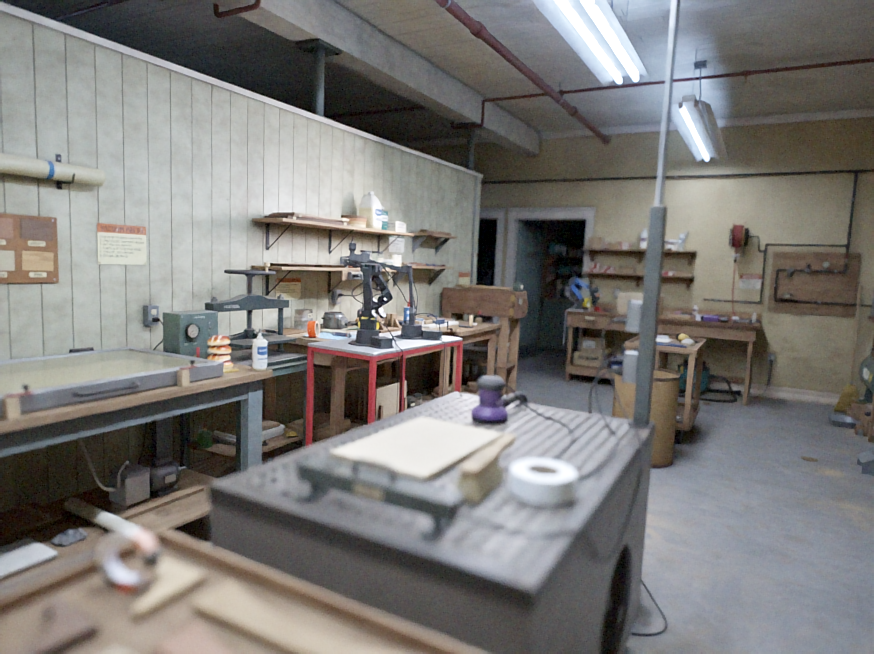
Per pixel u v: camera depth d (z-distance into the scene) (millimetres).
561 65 5235
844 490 3896
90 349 2808
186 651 896
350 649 917
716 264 6969
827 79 5307
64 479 2844
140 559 1193
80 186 2786
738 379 6877
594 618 1460
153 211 3128
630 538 1844
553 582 1081
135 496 2652
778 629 2330
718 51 4748
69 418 2025
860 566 2871
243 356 3364
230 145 3529
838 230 6362
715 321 6330
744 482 3966
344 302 4628
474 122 6204
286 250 4018
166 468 2811
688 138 5714
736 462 4382
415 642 948
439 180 5767
